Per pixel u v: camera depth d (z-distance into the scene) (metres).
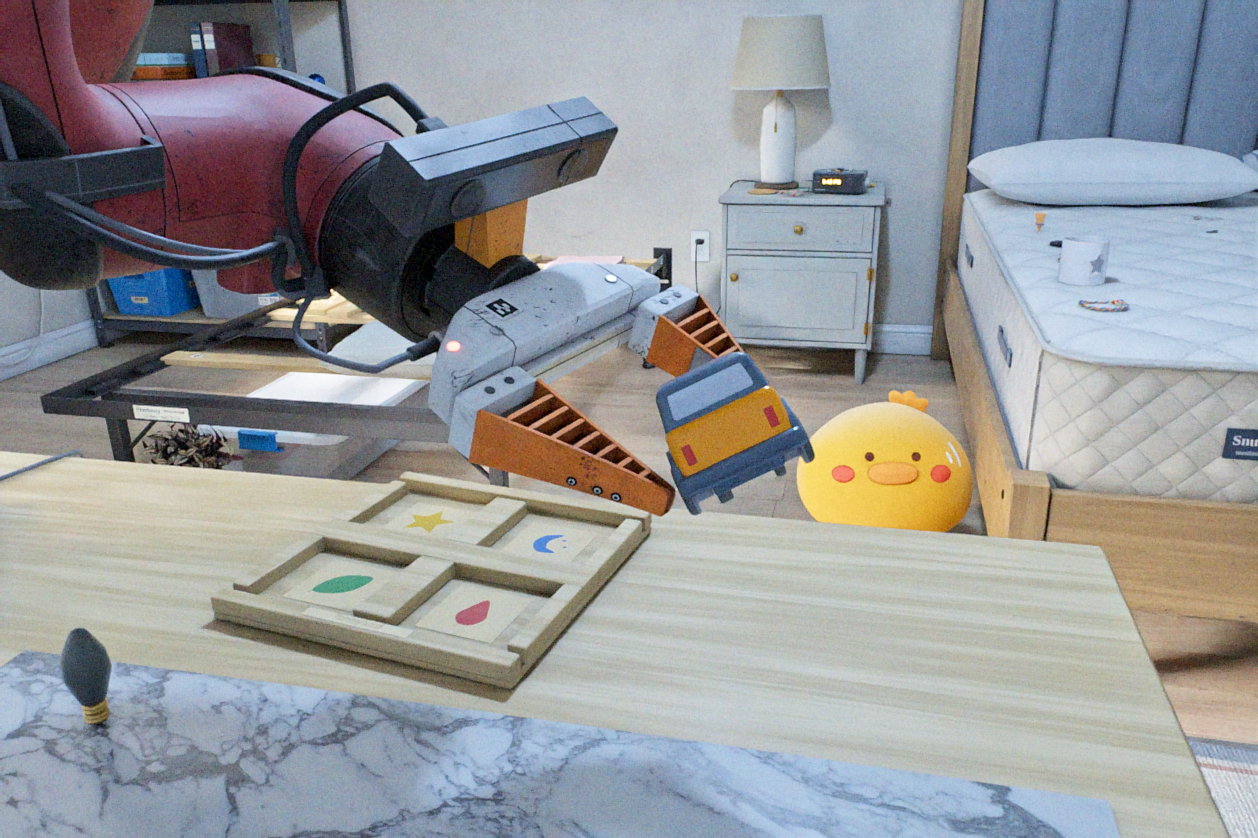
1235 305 1.770
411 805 0.435
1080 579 0.618
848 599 0.599
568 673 0.532
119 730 0.489
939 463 2.137
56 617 0.597
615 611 0.591
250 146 0.470
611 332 0.472
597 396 3.296
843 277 3.233
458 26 3.685
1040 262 2.151
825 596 0.603
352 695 0.511
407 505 0.723
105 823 0.429
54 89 0.394
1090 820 0.421
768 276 3.289
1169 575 1.591
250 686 0.521
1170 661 1.822
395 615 0.566
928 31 3.326
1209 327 1.627
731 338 0.480
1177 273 2.034
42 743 0.481
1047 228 2.562
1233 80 3.113
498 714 0.494
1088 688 0.513
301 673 0.537
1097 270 1.969
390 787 0.446
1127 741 0.473
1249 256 2.183
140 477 0.796
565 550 0.651
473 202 0.417
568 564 0.613
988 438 1.970
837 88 3.450
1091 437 1.578
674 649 0.552
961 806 0.429
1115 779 0.449
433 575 0.603
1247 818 1.446
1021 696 0.507
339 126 0.486
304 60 3.869
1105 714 0.493
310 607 0.570
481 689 0.520
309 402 2.233
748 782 0.445
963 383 2.546
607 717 0.496
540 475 0.401
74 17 0.567
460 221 0.452
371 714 0.496
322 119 0.442
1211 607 1.593
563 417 0.407
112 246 0.402
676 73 3.559
